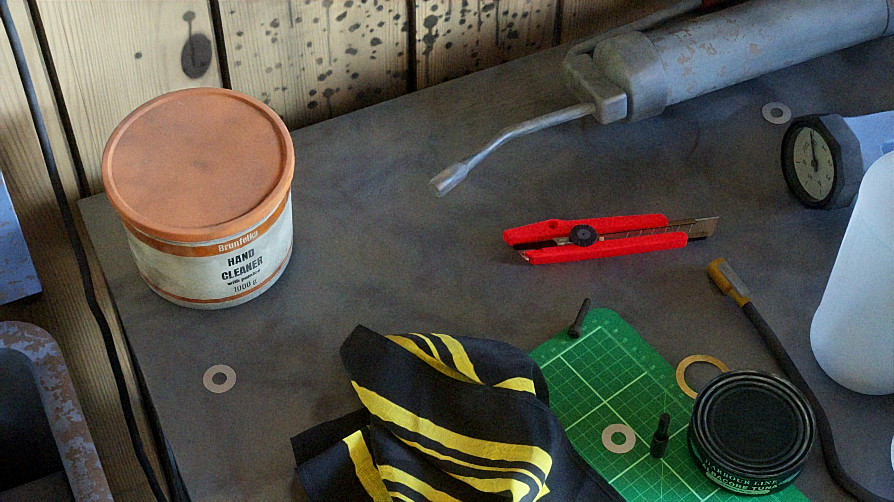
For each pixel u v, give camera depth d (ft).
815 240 3.976
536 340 3.792
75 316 4.569
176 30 3.870
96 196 4.039
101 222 3.990
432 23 4.227
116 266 3.910
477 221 4.002
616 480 3.560
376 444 3.540
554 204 4.037
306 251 3.942
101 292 4.534
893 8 4.245
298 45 4.088
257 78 4.119
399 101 4.239
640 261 3.933
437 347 3.636
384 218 4.005
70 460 3.589
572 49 4.235
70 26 3.718
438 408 3.614
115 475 5.322
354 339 3.703
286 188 3.642
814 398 3.667
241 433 3.634
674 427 3.642
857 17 4.217
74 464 3.583
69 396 3.688
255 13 3.936
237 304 3.837
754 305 3.858
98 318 3.950
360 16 4.102
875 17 4.238
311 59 4.149
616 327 3.804
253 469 3.580
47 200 4.144
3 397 3.916
